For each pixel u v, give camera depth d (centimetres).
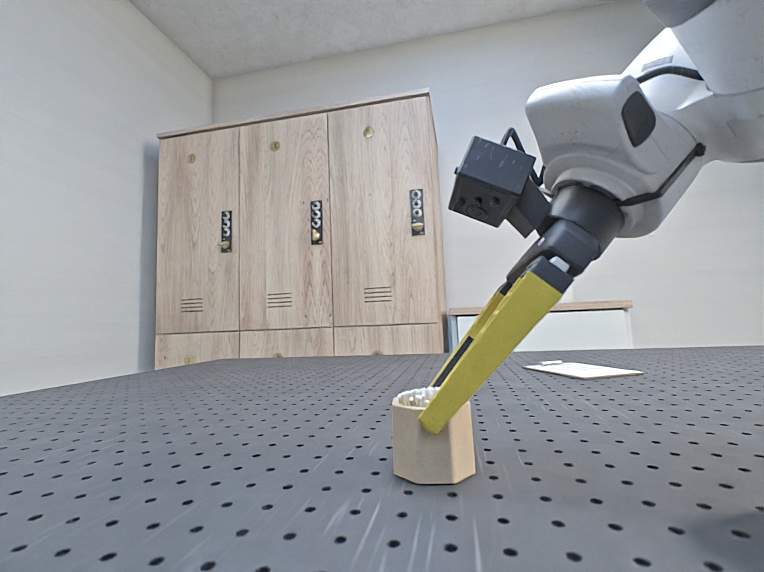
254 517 19.5
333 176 140.5
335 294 136.0
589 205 24.7
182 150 156.0
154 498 22.2
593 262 165.1
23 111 120.1
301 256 140.3
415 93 136.5
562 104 22.6
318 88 201.8
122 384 71.4
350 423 36.9
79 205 136.0
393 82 193.0
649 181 23.0
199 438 34.0
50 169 127.0
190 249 150.8
